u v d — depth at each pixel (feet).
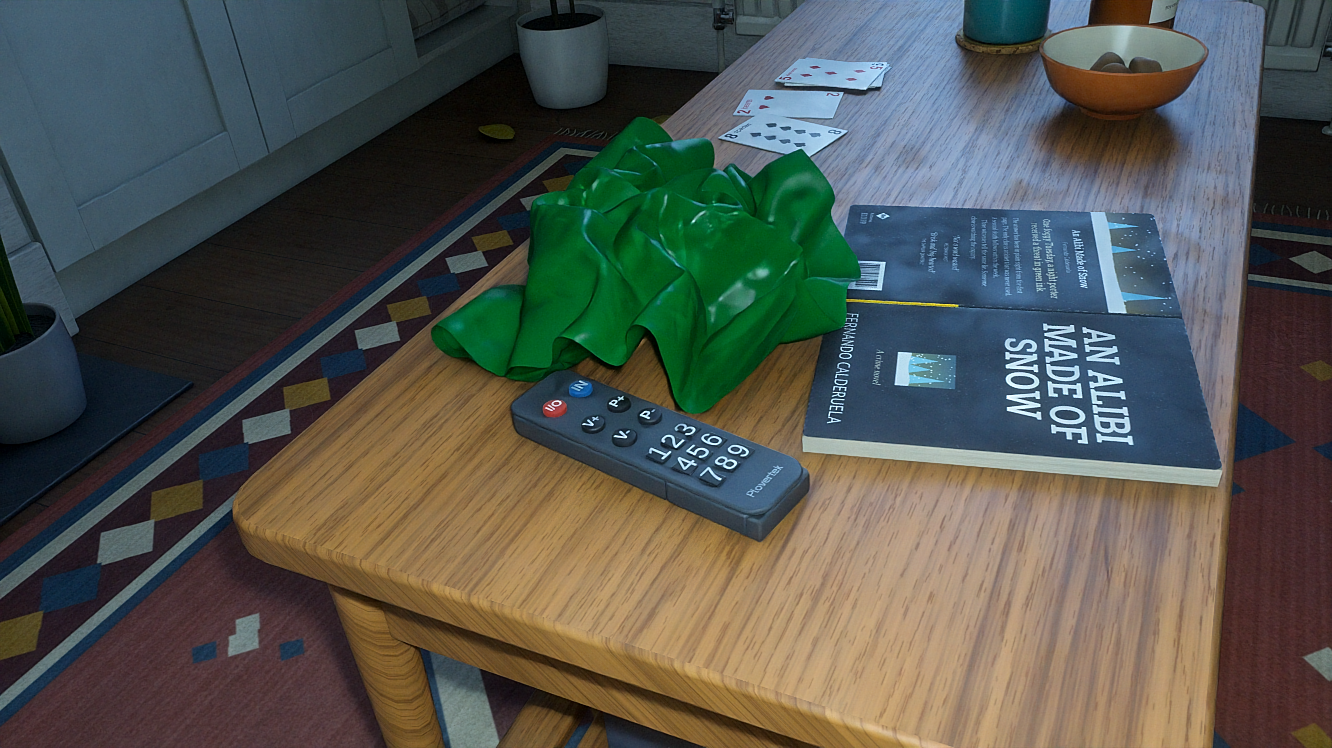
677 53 7.915
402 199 6.439
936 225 2.380
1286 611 3.325
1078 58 3.056
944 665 1.446
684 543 1.679
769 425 1.910
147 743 3.250
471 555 1.694
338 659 3.466
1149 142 2.765
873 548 1.638
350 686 3.370
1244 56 3.213
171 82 5.630
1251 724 3.006
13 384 4.398
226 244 6.117
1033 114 2.975
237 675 3.444
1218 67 3.157
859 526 1.680
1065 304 2.072
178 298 5.626
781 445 1.861
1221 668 3.169
